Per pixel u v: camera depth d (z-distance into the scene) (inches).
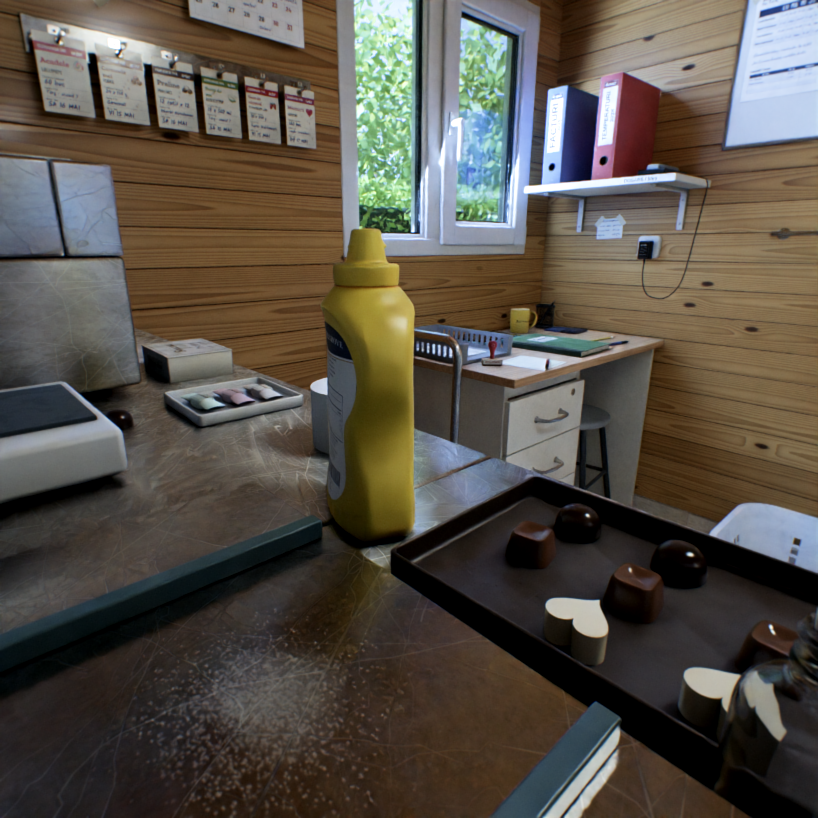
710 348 75.52
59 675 6.31
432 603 7.59
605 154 69.97
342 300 12.18
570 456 68.88
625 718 7.99
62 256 23.77
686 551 11.34
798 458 70.16
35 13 40.82
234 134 51.45
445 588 10.44
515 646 9.36
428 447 19.50
